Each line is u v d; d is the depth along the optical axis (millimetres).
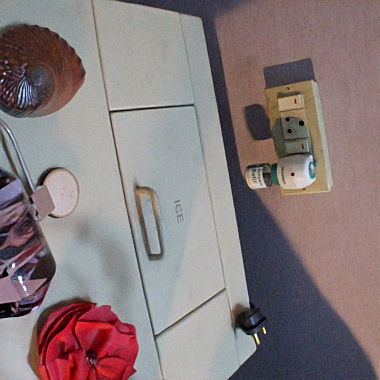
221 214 676
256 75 778
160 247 527
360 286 747
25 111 389
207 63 677
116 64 516
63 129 447
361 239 732
